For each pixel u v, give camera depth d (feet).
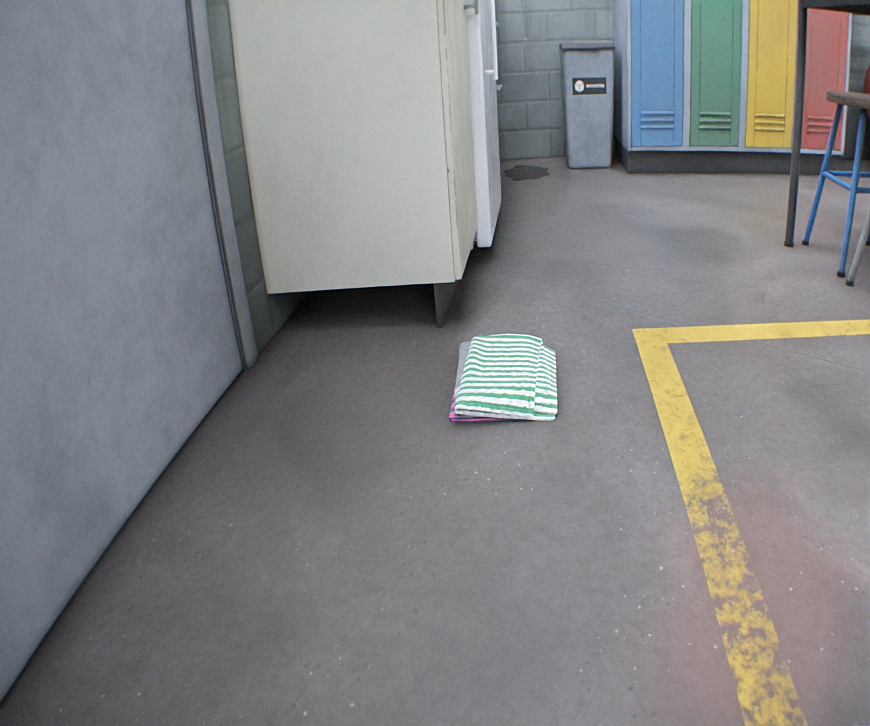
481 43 5.335
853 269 4.980
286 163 4.313
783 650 2.025
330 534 2.762
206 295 3.749
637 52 8.768
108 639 2.120
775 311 4.659
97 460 2.560
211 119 3.692
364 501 2.972
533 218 7.398
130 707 1.855
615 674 2.043
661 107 9.053
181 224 3.428
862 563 2.321
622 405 3.622
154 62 3.038
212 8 3.663
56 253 2.291
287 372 4.242
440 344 4.498
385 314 5.063
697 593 2.330
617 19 9.598
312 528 2.798
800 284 5.135
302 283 4.659
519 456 3.248
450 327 4.751
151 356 3.093
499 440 3.389
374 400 3.840
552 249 6.294
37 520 2.093
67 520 2.296
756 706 1.846
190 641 2.165
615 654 2.119
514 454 3.267
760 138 9.130
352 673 2.086
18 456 2.008
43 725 1.708
